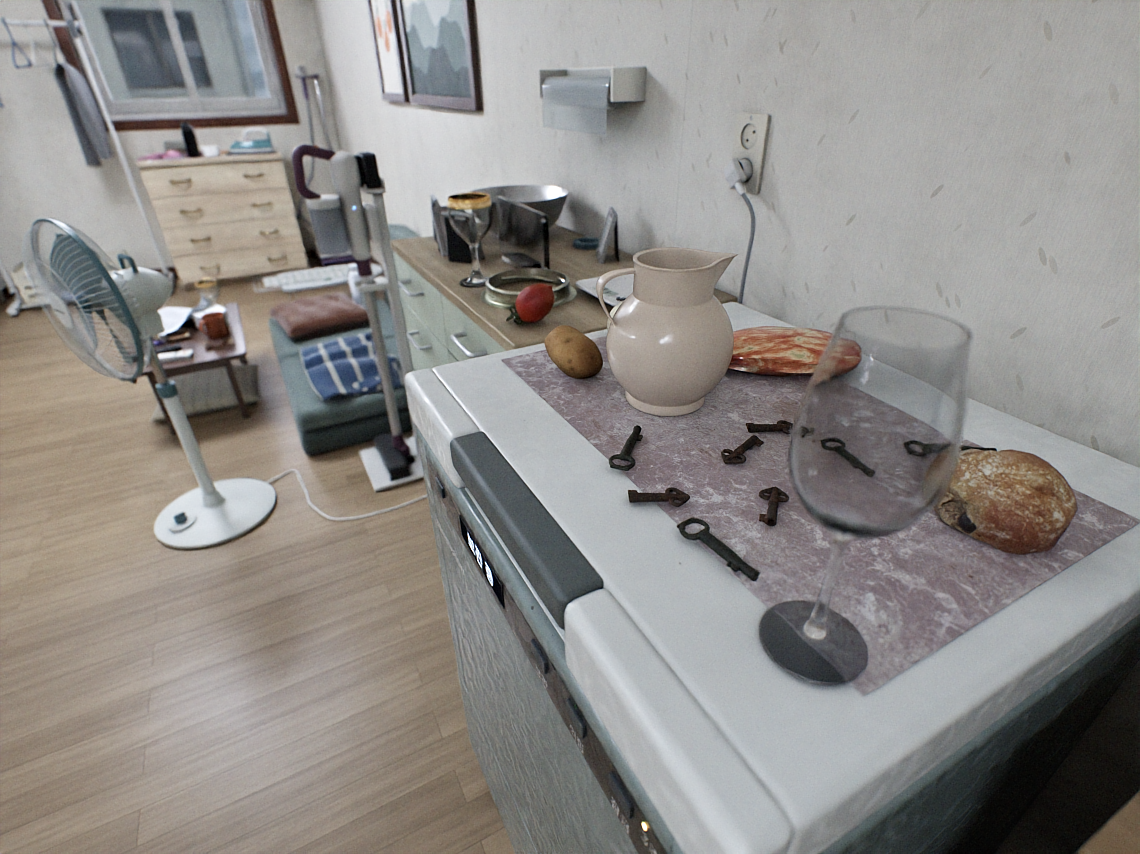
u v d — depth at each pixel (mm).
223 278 4099
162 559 1768
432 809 1154
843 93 833
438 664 1437
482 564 663
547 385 744
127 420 2494
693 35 1051
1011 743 499
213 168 3739
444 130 2313
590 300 1100
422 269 1307
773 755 339
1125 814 390
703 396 664
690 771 334
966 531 487
